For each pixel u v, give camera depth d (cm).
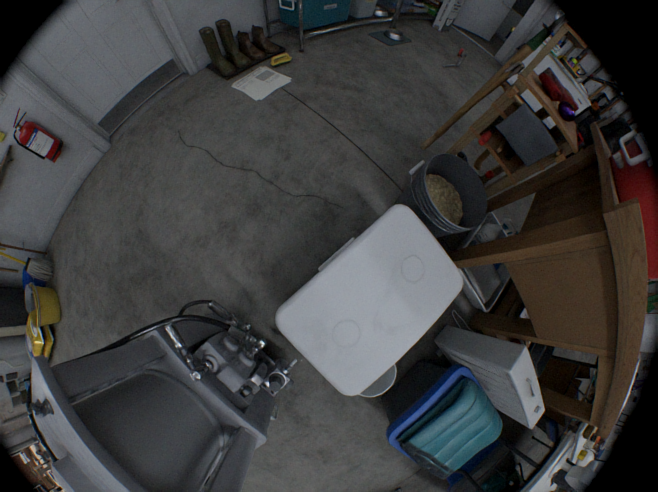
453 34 128.3
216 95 108.1
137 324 93.5
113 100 83.9
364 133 104.9
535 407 39.6
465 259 68.1
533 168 40.7
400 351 55.1
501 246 51.4
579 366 52.2
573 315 28.4
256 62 108.9
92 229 98.7
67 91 44.0
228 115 106.0
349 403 90.9
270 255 97.8
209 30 78.9
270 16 97.4
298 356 93.4
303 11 80.7
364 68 111.6
